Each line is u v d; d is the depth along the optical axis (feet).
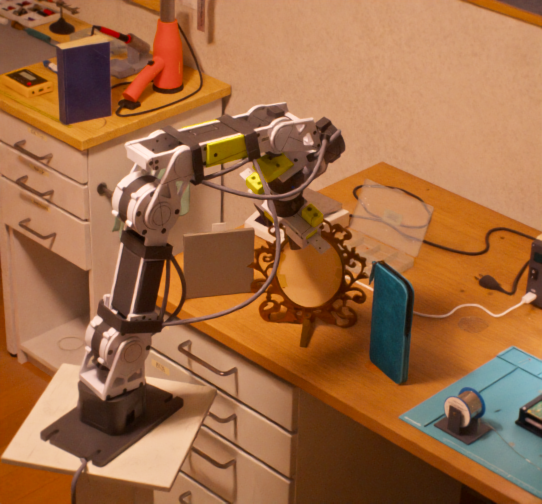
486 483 7.766
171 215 7.641
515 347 8.808
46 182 11.613
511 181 10.272
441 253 9.761
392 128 10.891
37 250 12.574
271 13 11.381
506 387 8.481
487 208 10.295
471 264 9.650
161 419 8.154
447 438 8.066
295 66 11.387
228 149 7.714
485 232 10.010
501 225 10.097
